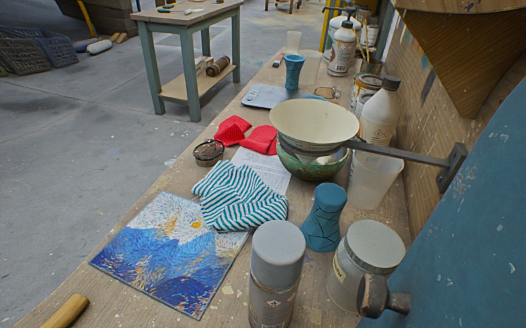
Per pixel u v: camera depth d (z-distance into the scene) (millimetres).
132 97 2928
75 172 1954
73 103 2753
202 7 2446
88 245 1499
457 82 385
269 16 6885
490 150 120
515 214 98
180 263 483
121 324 398
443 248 142
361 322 262
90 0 4460
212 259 494
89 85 3110
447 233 142
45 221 1602
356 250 371
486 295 103
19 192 1770
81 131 2367
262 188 605
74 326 395
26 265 1396
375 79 911
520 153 103
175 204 590
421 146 627
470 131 414
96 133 2358
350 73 1322
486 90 381
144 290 439
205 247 512
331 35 1333
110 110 2684
